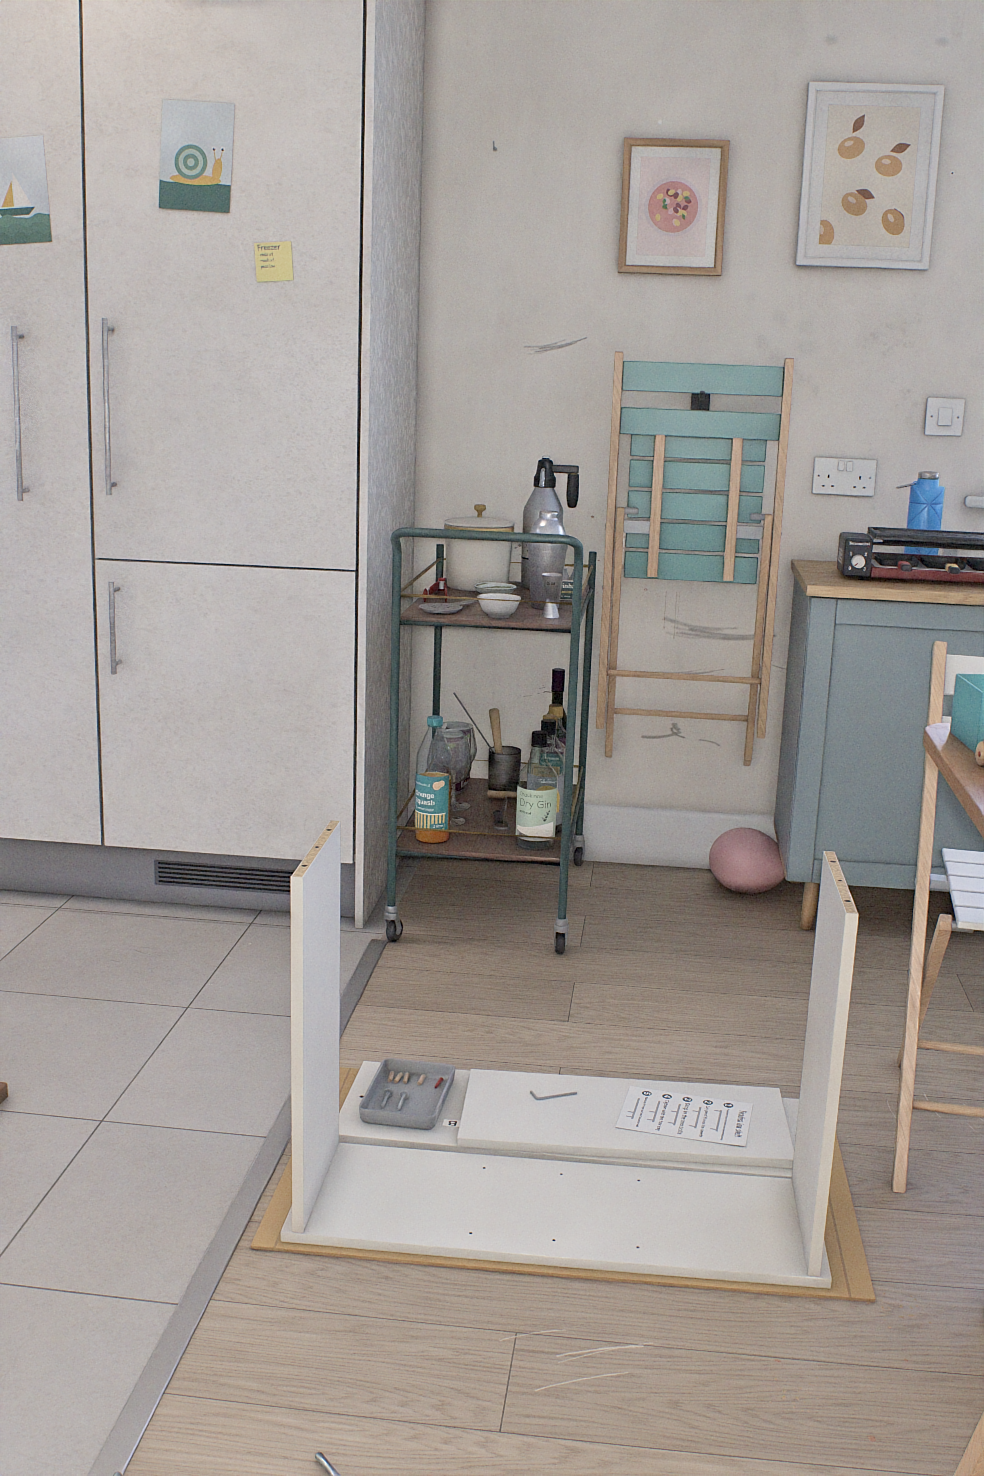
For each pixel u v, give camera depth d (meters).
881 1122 2.501
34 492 3.124
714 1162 2.312
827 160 3.305
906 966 3.168
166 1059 2.640
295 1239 2.093
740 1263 2.054
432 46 3.359
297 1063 2.028
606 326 3.466
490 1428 1.745
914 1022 2.332
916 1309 1.995
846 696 3.176
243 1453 1.689
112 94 2.906
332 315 2.962
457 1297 1.994
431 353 3.528
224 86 2.878
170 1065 2.618
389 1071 2.568
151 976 2.988
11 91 2.928
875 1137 2.451
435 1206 2.171
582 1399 1.801
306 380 3.000
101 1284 1.990
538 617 3.073
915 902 2.369
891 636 3.134
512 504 3.593
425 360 3.534
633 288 3.438
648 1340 1.917
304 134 2.883
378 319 3.035
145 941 3.164
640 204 3.376
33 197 2.973
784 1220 2.163
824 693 3.172
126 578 3.146
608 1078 2.548
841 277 3.377
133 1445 1.689
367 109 2.858
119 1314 1.929
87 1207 2.171
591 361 3.489
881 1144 2.429
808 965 3.158
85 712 3.231
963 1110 2.300
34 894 3.410
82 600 3.170
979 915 2.182
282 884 3.338
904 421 3.438
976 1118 2.522
